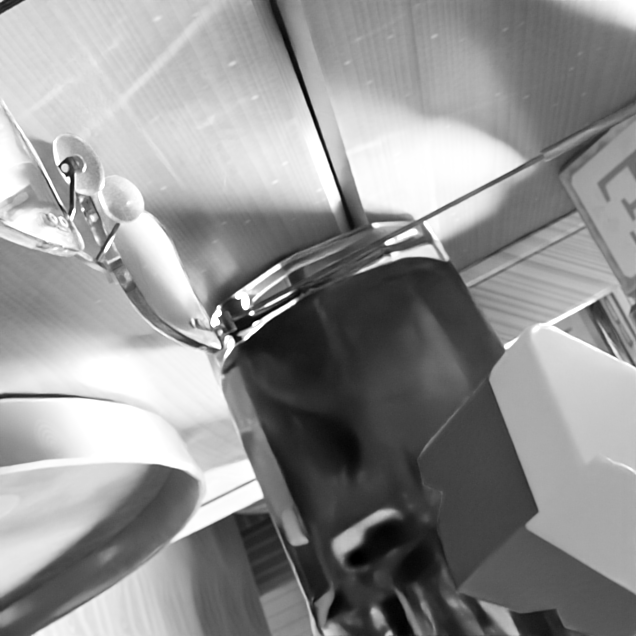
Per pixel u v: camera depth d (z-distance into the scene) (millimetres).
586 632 99
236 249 293
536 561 92
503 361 99
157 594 1652
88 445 323
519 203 367
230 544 2256
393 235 246
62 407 324
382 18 217
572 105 307
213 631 1895
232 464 536
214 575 2011
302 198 282
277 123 239
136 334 316
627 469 82
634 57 295
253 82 218
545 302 399
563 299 399
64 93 192
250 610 2288
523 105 291
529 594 95
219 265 297
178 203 252
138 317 305
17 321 270
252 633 2149
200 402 411
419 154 289
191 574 1868
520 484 92
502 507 92
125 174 228
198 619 1859
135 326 310
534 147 324
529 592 95
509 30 247
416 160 292
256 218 280
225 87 215
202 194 253
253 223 282
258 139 241
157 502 497
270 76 219
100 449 326
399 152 282
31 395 322
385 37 225
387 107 255
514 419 95
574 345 102
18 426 303
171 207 252
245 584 2298
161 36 190
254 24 199
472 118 284
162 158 229
